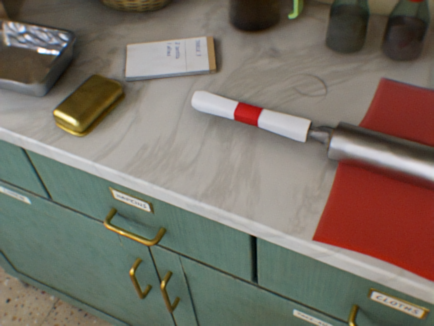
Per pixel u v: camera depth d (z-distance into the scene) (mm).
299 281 748
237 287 864
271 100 787
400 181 683
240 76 823
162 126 771
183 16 924
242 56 851
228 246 767
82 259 1142
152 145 751
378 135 668
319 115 763
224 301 949
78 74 852
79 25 930
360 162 672
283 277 762
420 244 627
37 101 821
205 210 690
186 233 798
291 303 816
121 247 980
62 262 1228
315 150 725
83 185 837
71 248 1119
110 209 860
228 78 822
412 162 645
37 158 839
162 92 814
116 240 953
